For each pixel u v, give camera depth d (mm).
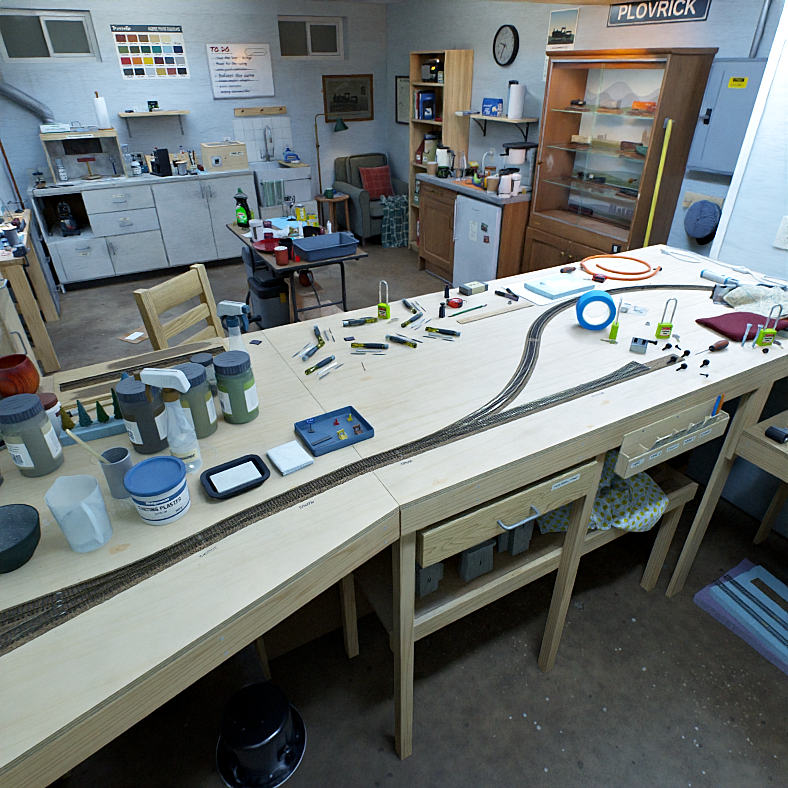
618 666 1858
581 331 1703
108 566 924
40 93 4687
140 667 769
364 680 1824
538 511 1261
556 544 1609
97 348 3979
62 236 4888
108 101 4938
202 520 1015
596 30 3606
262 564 924
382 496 1066
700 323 1745
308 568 925
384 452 1170
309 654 1907
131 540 974
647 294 1964
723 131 2978
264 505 1038
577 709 1736
